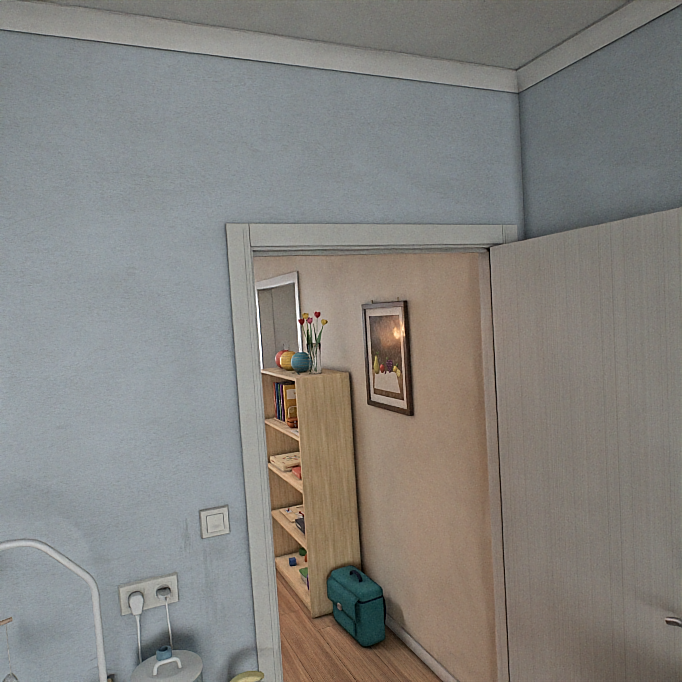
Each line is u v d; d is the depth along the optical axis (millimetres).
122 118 1492
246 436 1638
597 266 1545
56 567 1457
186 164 1561
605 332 1538
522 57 1846
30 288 1417
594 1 1522
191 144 1565
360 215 1779
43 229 1425
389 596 3272
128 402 1517
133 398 1522
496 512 2112
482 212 1967
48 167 1426
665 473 1401
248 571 1663
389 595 3271
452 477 2588
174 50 1536
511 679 2051
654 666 1475
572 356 1656
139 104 1508
